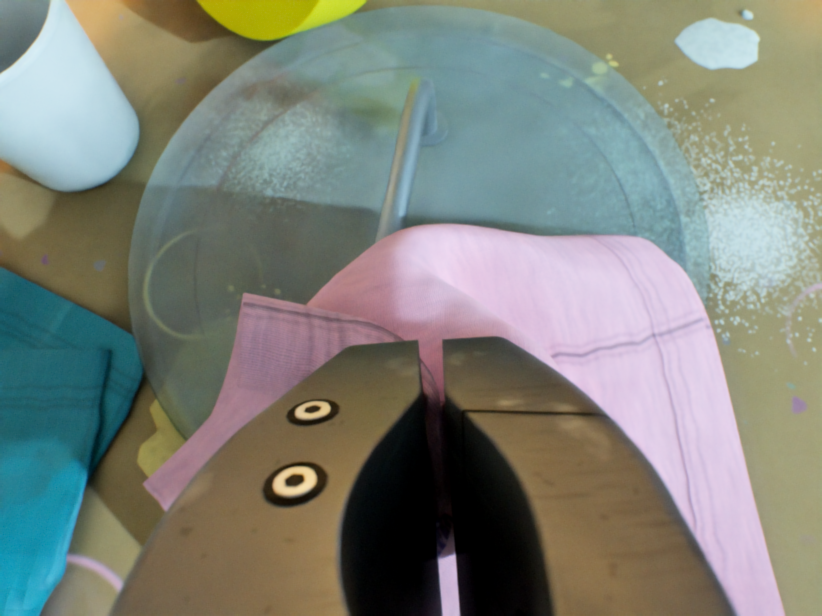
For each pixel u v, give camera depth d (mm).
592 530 65
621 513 66
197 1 305
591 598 58
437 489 124
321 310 144
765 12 274
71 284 258
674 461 201
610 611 56
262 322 134
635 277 201
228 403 186
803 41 268
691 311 207
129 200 270
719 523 201
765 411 218
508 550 85
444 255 180
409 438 94
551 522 66
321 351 135
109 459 232
